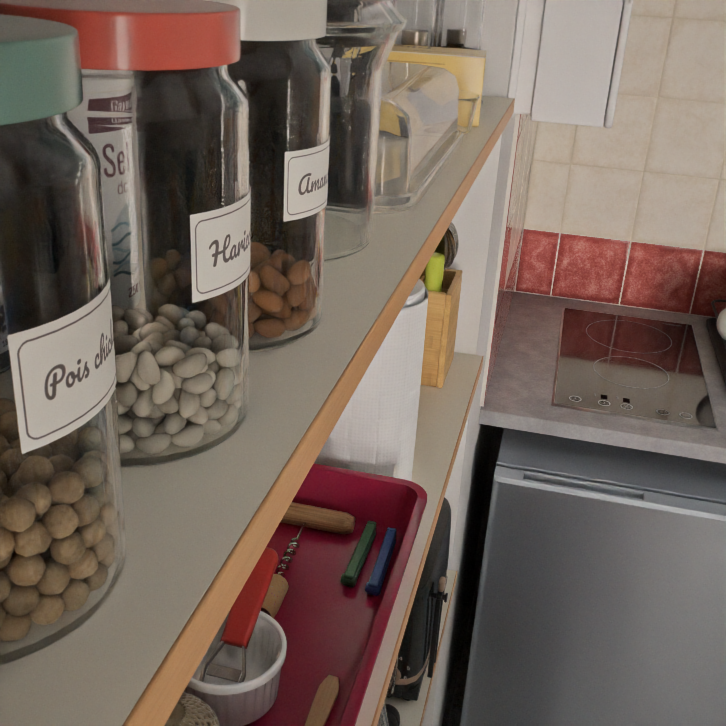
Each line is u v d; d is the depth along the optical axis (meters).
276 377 0.396
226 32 0.284
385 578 0.849
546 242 2.110
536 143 2.026
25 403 0.207
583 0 1.128
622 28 1.129
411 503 0.894
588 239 2.084
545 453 1.625
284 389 0.386
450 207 0.682
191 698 0.633
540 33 1.161
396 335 0.884
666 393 1.705
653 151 1.973
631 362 1.827
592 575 1.580
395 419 0.926
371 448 0.933
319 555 0.875
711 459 1.545
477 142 0.896
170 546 0.284
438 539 1.261
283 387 0.388
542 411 1.621
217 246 0.302
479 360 1.315
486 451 2.155
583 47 1.149
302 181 0.392
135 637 0.246
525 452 1.624
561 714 1.720
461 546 1.718
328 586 0.834
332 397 0.384
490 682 1.731
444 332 1.192
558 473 1.568
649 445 1.563
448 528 1.308
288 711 0.697
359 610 0.806
